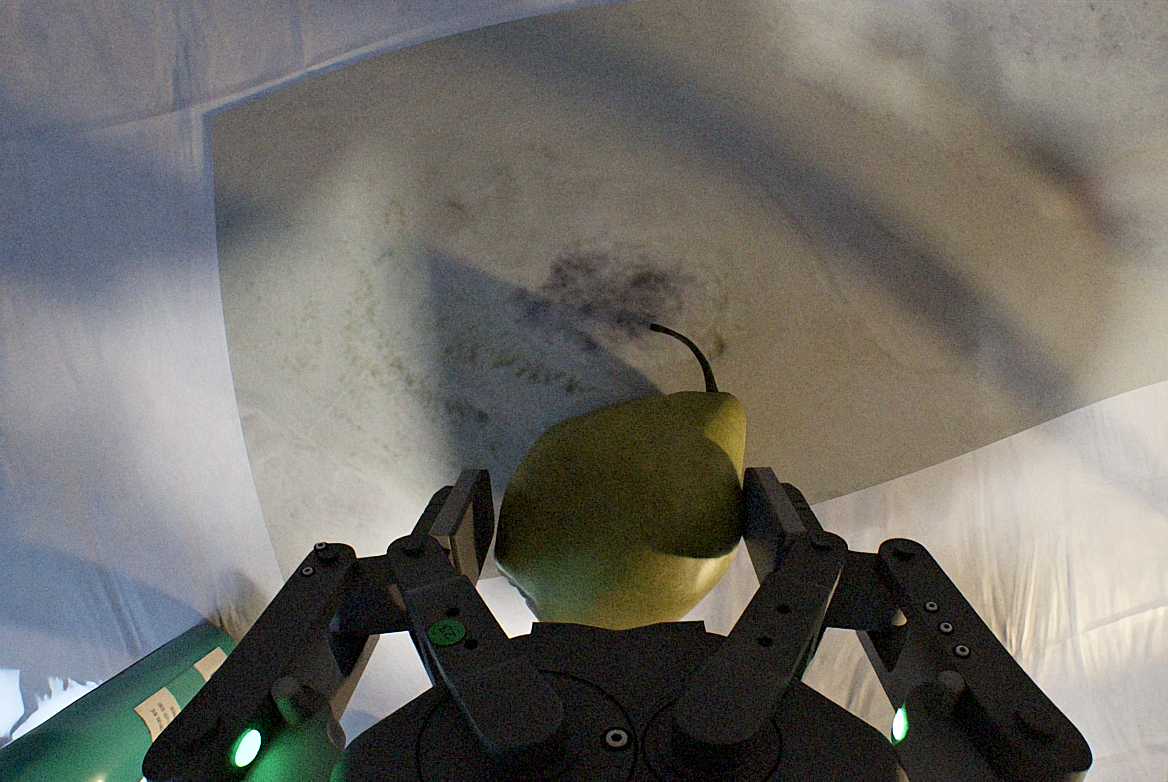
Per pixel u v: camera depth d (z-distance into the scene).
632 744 0.066
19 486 0.181
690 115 0.192
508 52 0.188
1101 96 0.202
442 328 0.188
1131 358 0.204
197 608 0.185
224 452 0.186
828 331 0.195
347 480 0.187
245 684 0.068
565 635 0.089
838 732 0.064
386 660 0.190
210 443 0.185
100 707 0.131
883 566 0.103
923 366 0.197
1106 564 0.207
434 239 0.188
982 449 0.201
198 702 0.063
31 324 0.180
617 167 0.191
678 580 0.132
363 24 0.186
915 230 0.197
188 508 0.185
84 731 0.125
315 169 0.185
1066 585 0.205
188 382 0.184
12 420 0.180
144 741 0.133
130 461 0.183
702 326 0.193
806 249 0.194
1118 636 0.208
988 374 0.199
